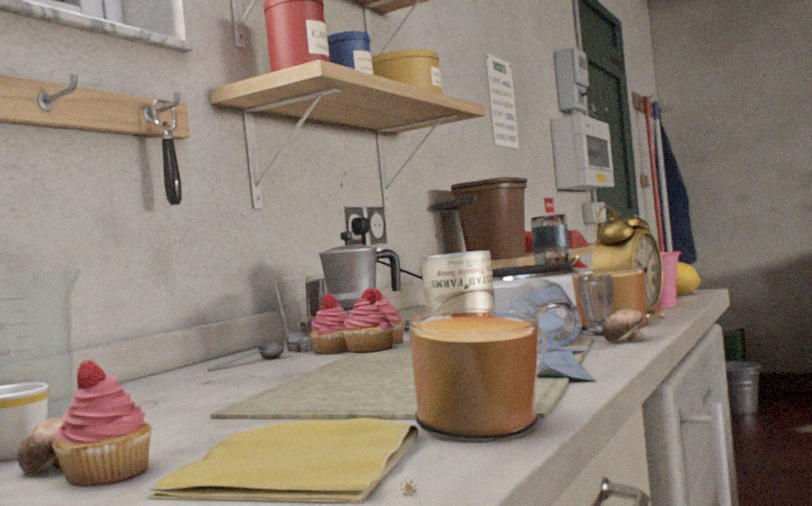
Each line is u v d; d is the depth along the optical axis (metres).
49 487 0.516
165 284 1.069
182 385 0.900
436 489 0.429
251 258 1.232
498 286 1.198
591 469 0.679
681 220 4.297
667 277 1.167
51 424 0.558
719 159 4.388
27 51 0.908
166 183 1.021
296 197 1.351
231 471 0.477
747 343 4.381
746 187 4.325
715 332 1.266
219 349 1.130
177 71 1.121
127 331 1.005
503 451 0.490
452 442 0.524
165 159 1.021
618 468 0.760
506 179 1.714
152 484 0.498
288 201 1.330
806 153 4.157
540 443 0.499
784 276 4.257
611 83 3.650
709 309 1.134
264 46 1.305
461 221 1.782
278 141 1.318
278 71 1.102
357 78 1.145
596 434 0.563
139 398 0.840
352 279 1.127
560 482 0.484
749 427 3.680
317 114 1.359
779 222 4.250
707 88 4.394
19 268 0.878
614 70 3.631
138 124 1.026
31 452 0.543
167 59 1.106
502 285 1.195
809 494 2.760
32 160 0.903
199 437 0.619
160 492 0.464
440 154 1.880
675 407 0.898
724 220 4.397
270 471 0.469
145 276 1.038
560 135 2.661
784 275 4.256
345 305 1.130
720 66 4.350
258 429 0.564
